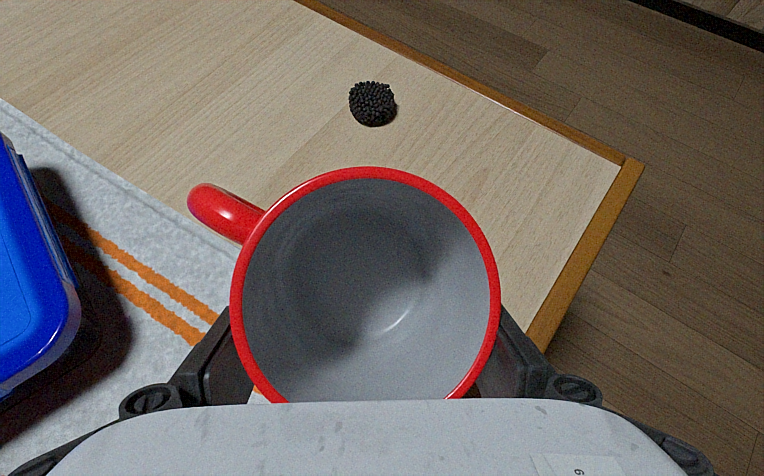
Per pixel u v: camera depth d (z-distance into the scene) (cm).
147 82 47.9
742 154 136.4
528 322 34.7
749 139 139.4
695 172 133.0
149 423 6.5
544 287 36.1
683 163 134.7
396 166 42.3
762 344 107.3
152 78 48.2
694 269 117.2
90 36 51.7
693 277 116.0
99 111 45.8
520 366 10.3
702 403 100.6
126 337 33.8
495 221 39.2
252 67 49.1
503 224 39.1
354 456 5.8
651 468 5.8
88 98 46.7
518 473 5.6
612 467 5.7
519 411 6.8
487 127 44.7
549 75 153.8
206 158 42.8
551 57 158.3
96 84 47.8
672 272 116.7
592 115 144.5
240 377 12.4
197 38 51.5
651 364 104.9
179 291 35.7
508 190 40.9
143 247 37.7
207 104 46.3
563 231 38.7
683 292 113.9
